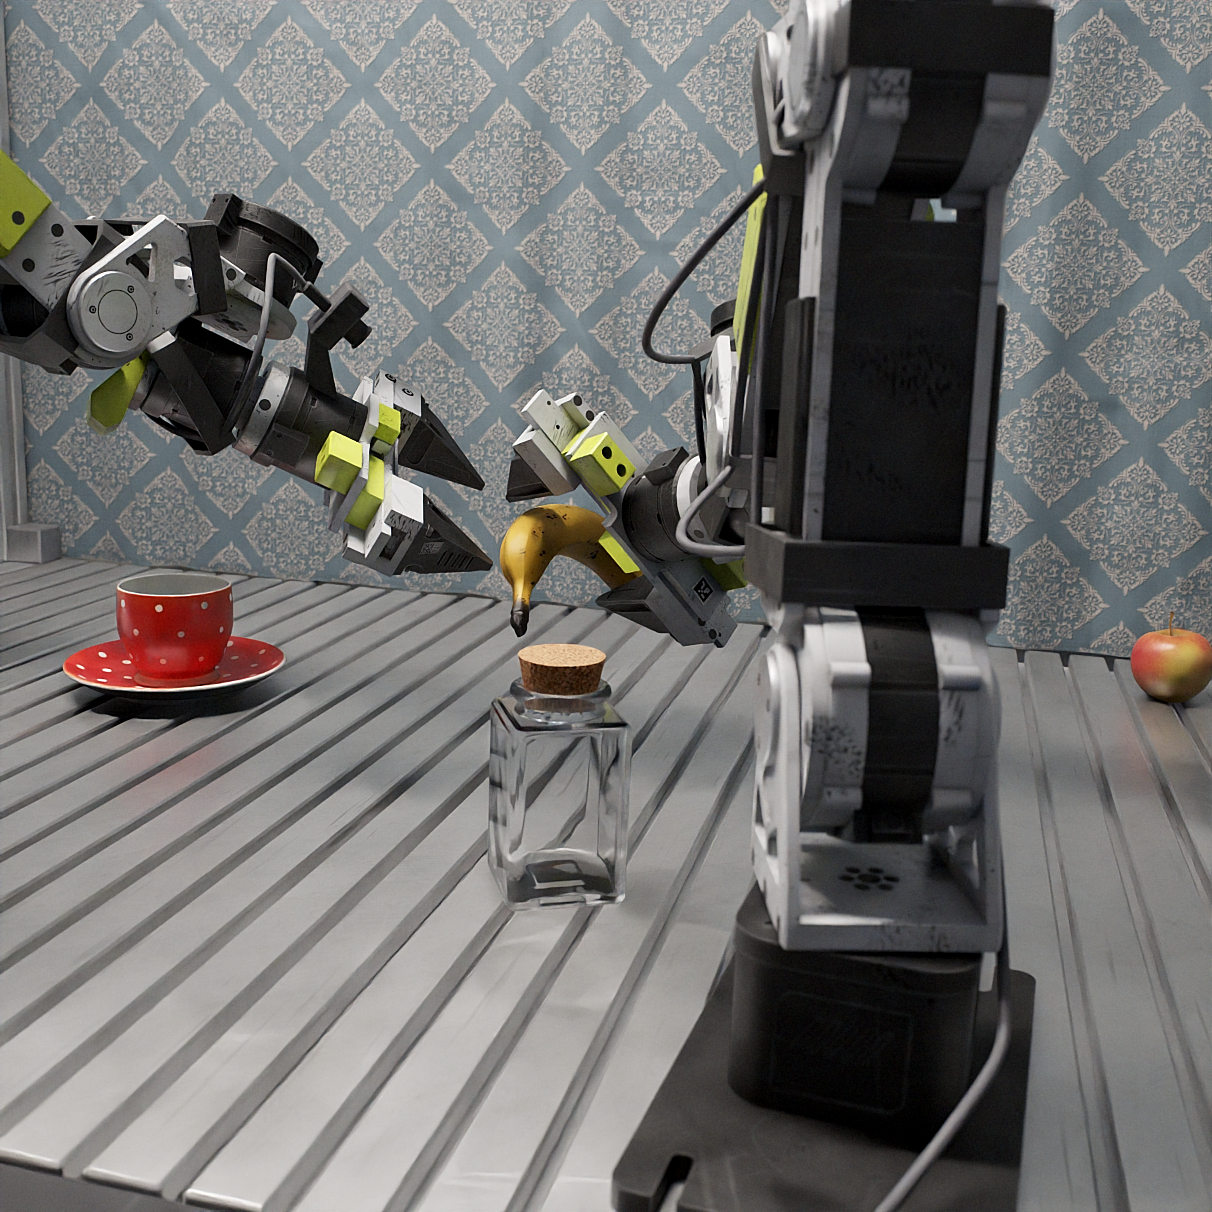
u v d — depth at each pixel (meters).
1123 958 0.639
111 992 0.572
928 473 0.485
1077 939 0.660
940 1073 0.469
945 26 0.429
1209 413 1.152
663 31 1.204
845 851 0.530
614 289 1.262
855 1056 0.475
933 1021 0.464
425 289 1.301
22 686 1.007
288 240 0.800
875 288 0.474
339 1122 0.495
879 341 0.477
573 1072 0.527
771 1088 0.487
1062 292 1.161
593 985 0.595
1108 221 1.147
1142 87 1.122
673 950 0.630
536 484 0.865
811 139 0.493
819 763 0.467
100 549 1.455
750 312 0.559
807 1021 0.479
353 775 0.857
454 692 1.027
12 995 0.566
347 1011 0.565
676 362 0.708
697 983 0.600
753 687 1.068
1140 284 1.152
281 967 0.610
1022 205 1.159
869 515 0.486
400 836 0.749
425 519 0.782
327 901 0.665
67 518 1.451
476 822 0.773
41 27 1.347
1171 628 1.192
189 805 0.780
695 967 0.614
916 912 0.478
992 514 1.216
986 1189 0.449
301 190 1.312
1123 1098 0.524
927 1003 0.463
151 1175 0.456
